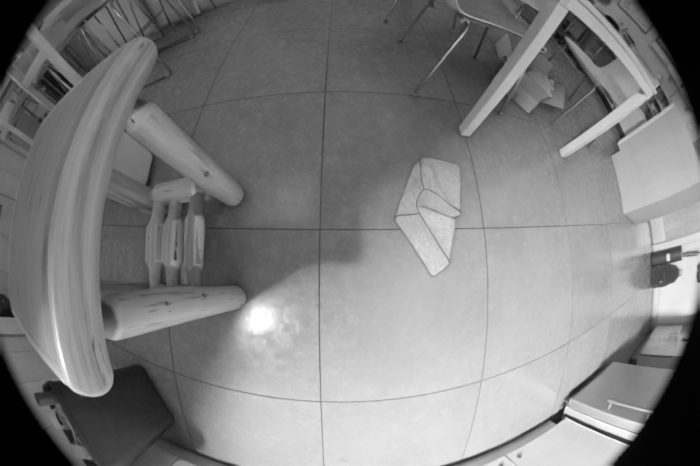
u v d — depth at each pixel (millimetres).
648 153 445
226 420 531
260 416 548
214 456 465
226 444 495
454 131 816
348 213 727
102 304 172
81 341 91
